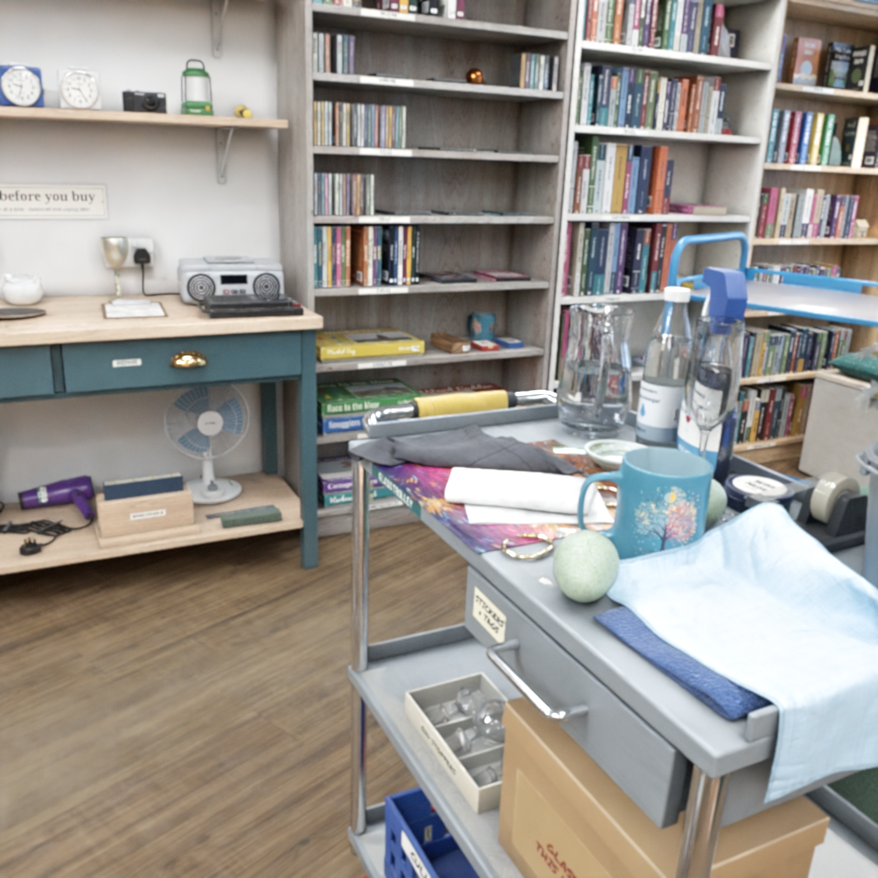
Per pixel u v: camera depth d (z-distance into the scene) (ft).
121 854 5.065
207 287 8.081
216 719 6.323
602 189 9.721
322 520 9.363
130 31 7.983
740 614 2.404
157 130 8.349
